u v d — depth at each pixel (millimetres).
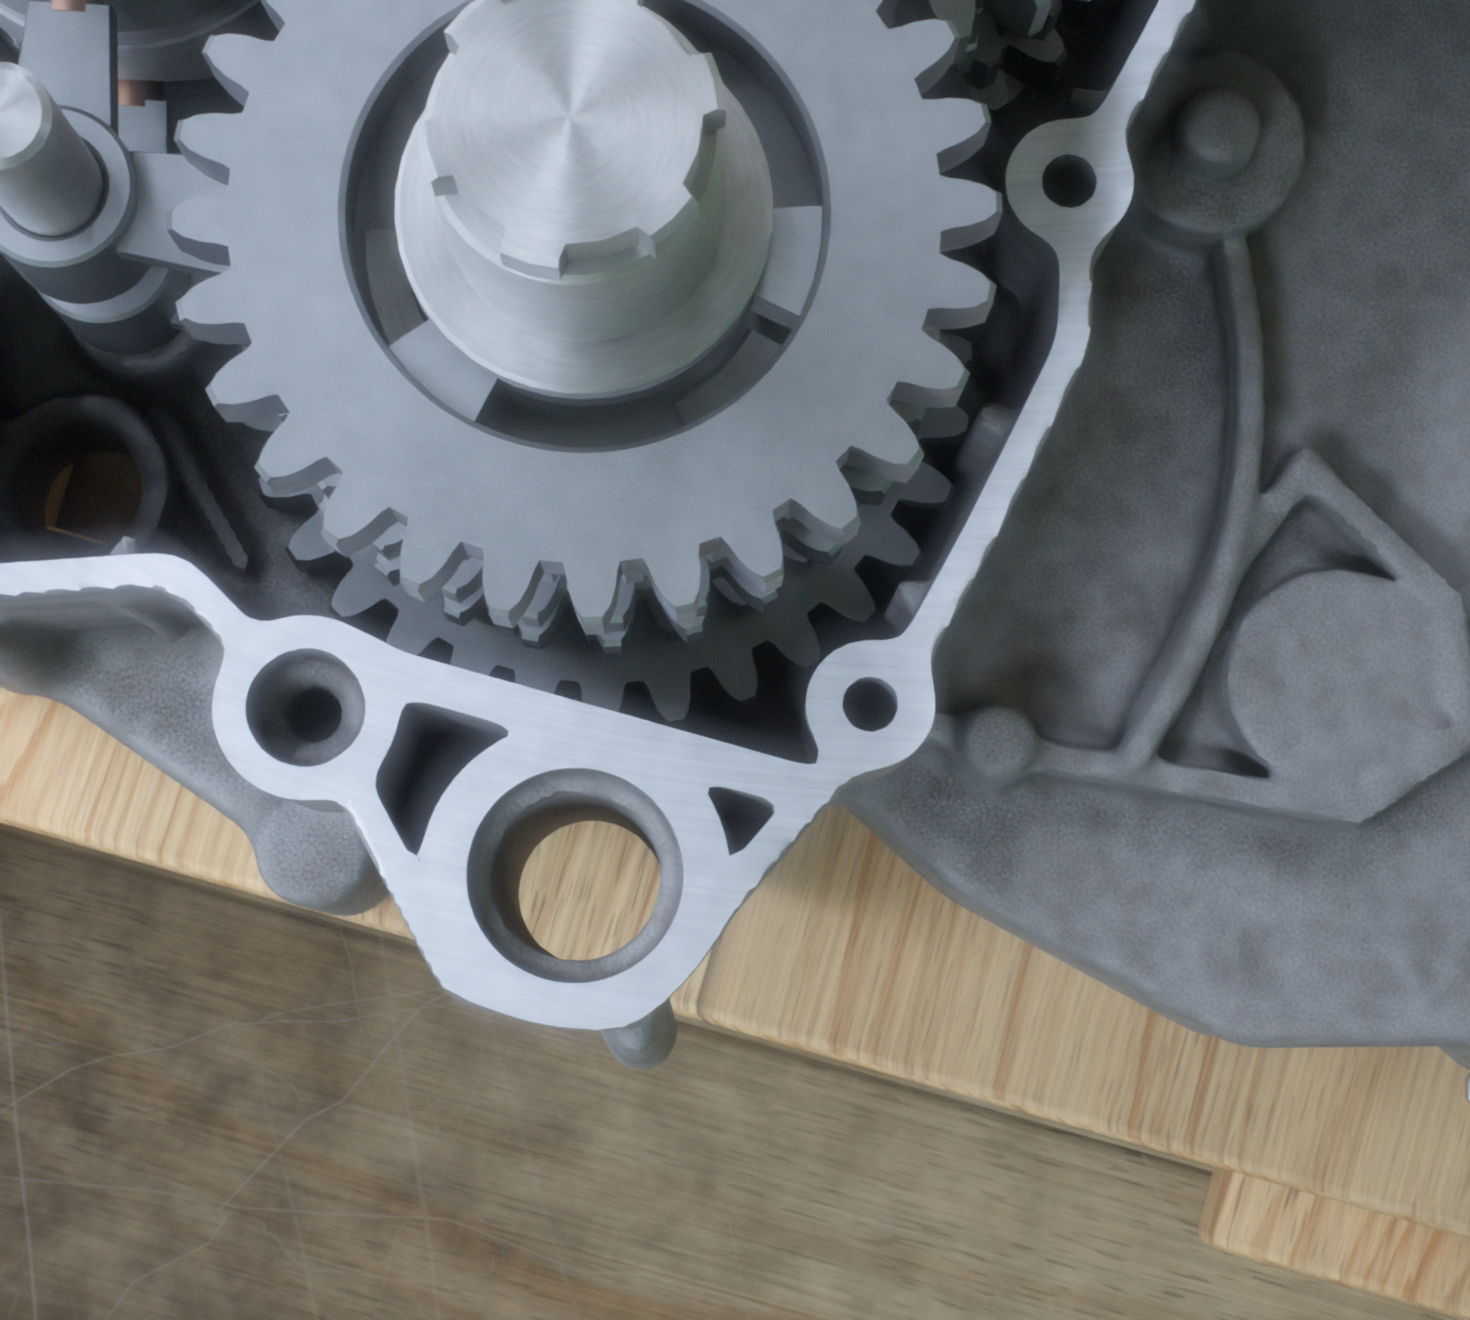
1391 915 436
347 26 342
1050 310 395
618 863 474
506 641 419
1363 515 435
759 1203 529
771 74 345
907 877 474
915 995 472
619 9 304
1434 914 436
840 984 472
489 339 337
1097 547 440
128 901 533
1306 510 440
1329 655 434
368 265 353
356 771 383
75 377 433
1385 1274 511
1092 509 441
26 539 426
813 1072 531
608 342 337
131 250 365
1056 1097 471
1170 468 441
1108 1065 471
